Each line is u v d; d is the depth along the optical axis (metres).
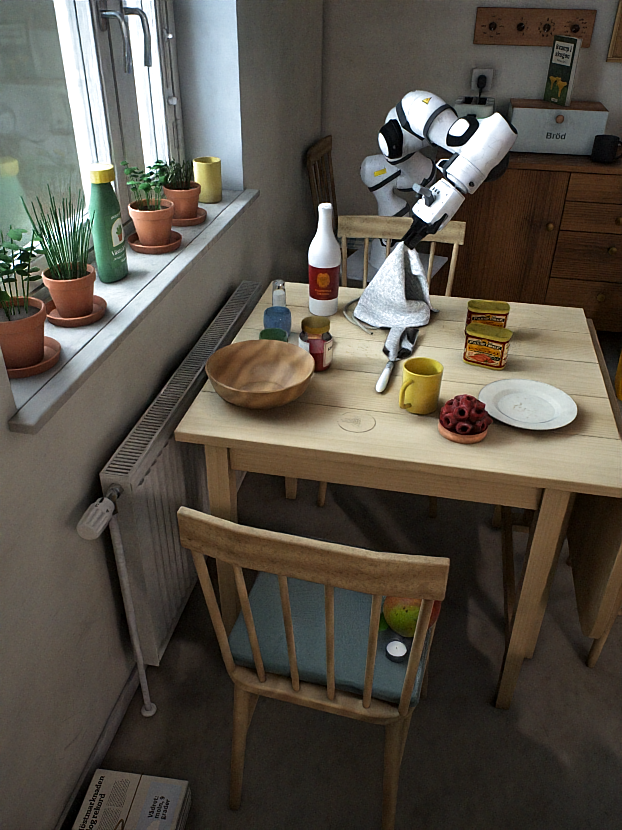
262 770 1.594
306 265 3.341
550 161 2.829
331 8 3.041
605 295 3.027
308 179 3.155
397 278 1.789
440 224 1.723
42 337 1.237
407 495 2.416
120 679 1.685
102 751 1.599
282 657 1.309
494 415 1.441
